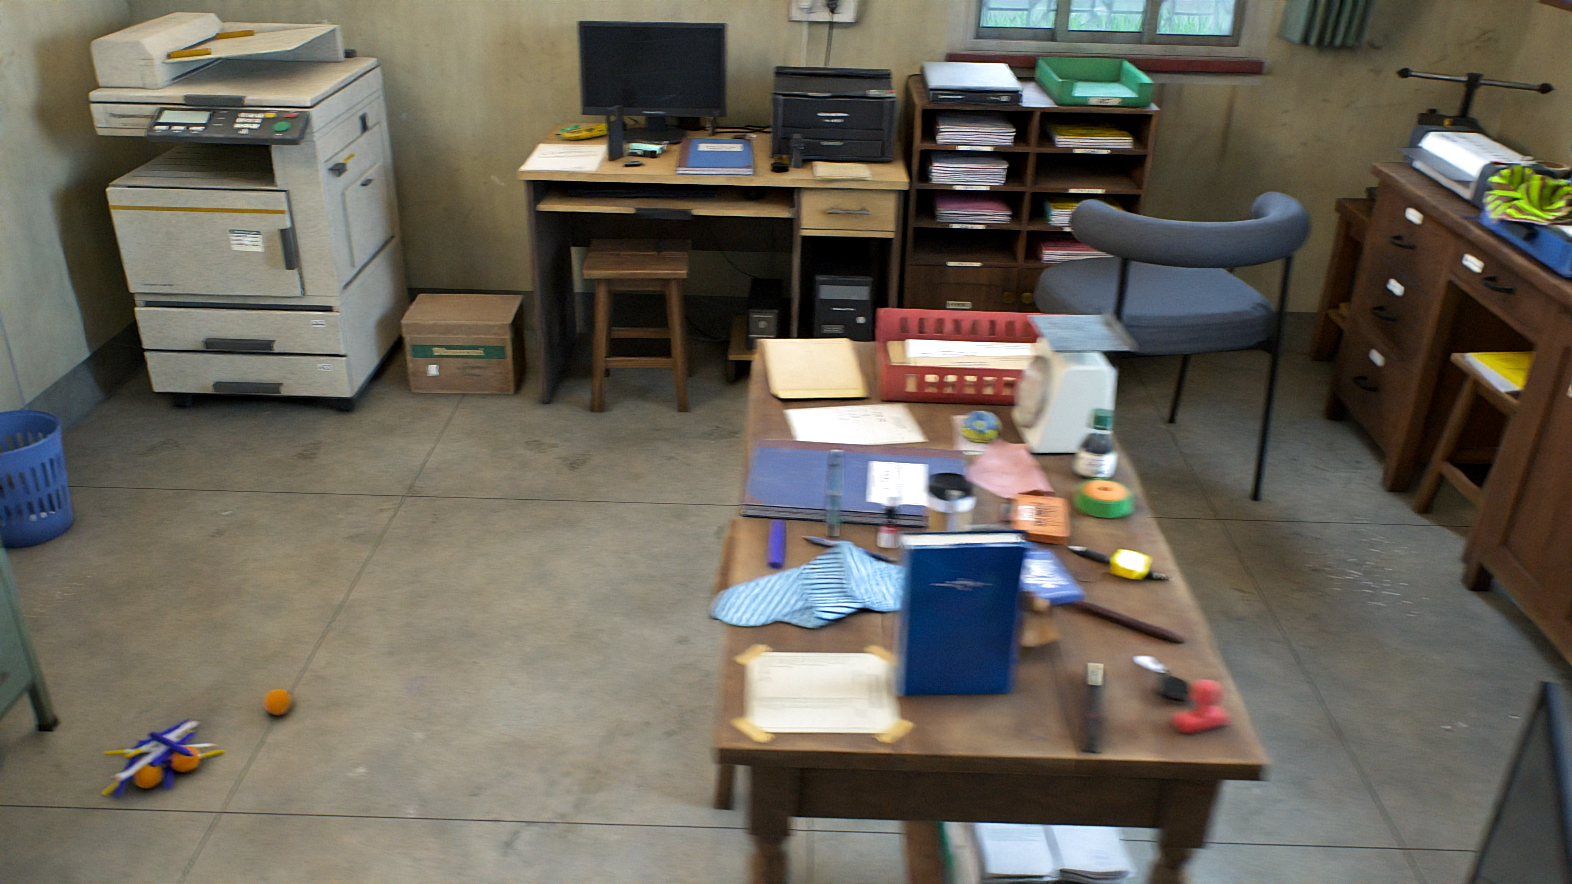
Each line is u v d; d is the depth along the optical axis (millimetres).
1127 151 3720
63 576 3040
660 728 2593
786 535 1818
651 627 2906
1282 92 4049
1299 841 2349
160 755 2408
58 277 3665
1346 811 2422
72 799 2377
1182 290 3418
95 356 3870
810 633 1607
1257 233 3050
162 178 3571
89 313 3831
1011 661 1485
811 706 1477
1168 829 1500
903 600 1437
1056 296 3426
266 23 3815
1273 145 4128
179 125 3359
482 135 4165
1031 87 3906
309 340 3697
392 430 3765
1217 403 4062
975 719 1464
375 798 2396
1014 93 3627
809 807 1519
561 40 4020
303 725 2578
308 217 3550
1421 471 3674
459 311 3968
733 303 4419
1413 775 2516
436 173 4227
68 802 2370
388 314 4101
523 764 2489
